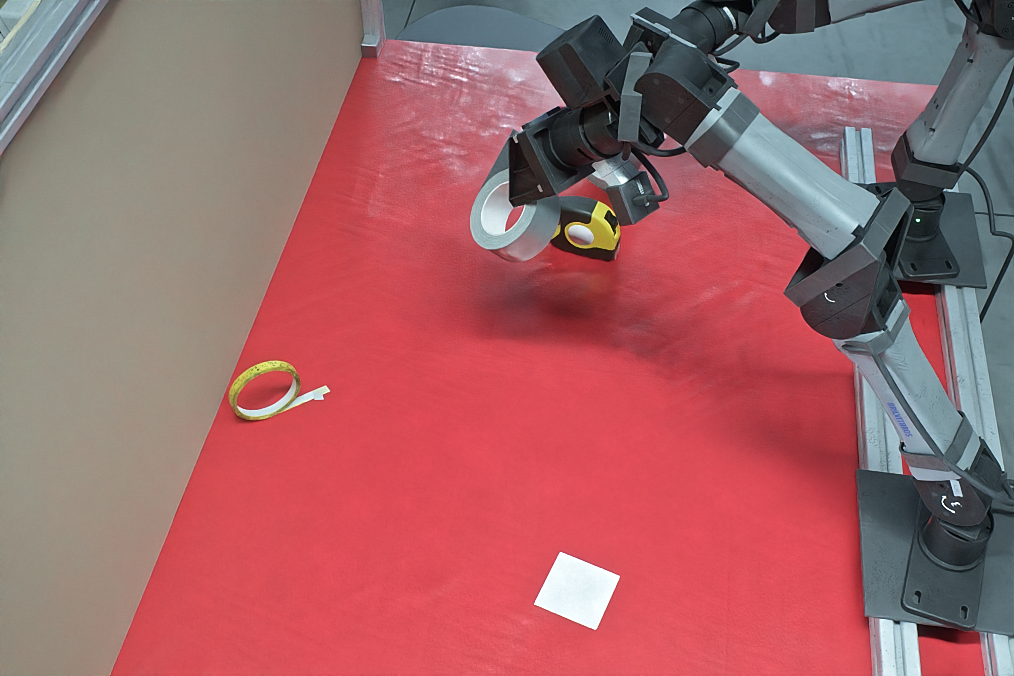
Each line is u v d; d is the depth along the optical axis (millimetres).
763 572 1266
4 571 958
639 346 1488
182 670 1194
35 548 1006
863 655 1200
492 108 1827
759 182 1004
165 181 1192
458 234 1632
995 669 1153
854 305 1015
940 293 1525
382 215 1660
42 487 1006
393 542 1295
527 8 3277
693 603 1241
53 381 1005
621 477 1352
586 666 1194
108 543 1152
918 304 1534
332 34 1737
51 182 964
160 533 1284
